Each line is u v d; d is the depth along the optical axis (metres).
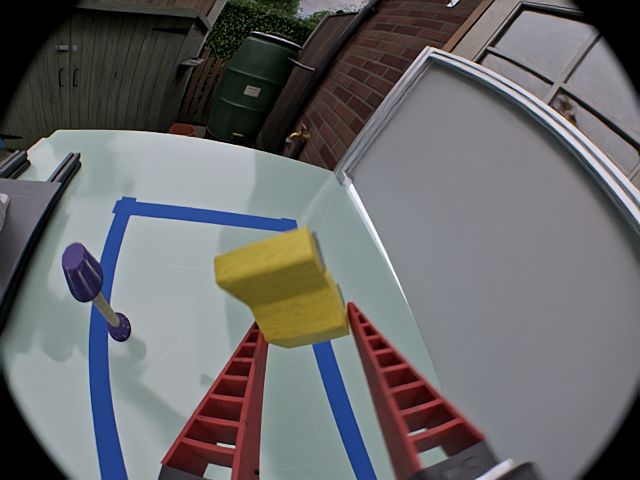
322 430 0.250
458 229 0.441
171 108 1.486
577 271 0.193
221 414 0.067
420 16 0.547
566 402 0.134
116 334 0.173
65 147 0.220
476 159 0.400
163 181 0.379
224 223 0.407
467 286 0.410
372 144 0.691
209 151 0.518
